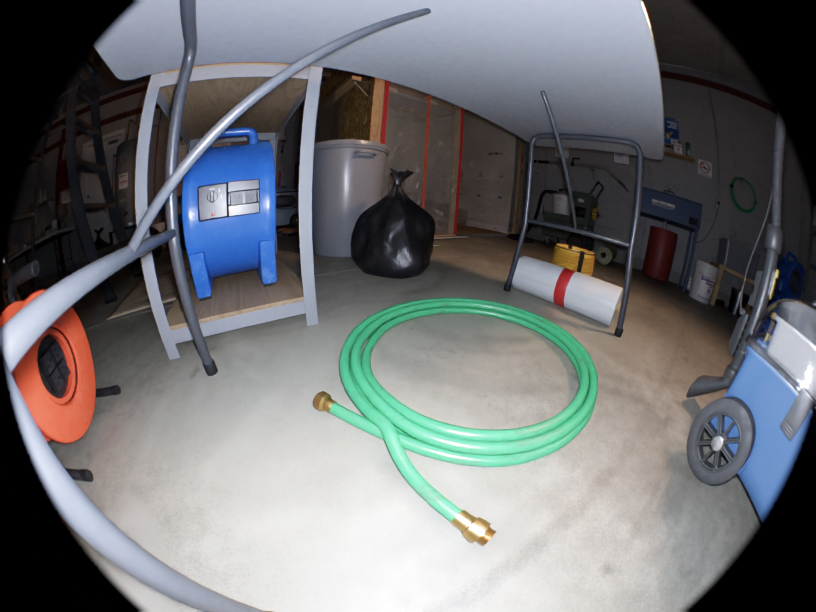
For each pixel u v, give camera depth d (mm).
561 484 270
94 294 732
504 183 3350
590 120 502
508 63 343
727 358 488
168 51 119
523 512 238
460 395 473
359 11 203
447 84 500
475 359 591
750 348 137
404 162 4518
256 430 338
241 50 231
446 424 355
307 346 597
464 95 560
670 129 1370
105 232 1749
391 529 224
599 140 590
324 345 609
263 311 597
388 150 1390
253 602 87
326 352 581
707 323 847
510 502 256
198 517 162
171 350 443
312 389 458
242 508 205
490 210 3675
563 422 352
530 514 233
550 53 262
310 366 525
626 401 416
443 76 455
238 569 121
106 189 664
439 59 372
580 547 165
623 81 245
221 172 499
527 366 565
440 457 323
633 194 2119
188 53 145
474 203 3880
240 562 131
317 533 204
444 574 166
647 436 310
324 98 2389
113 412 230
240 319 560
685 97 959
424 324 748
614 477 254
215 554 125
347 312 794
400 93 2748
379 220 1097
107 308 611
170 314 487
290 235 2306
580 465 294
